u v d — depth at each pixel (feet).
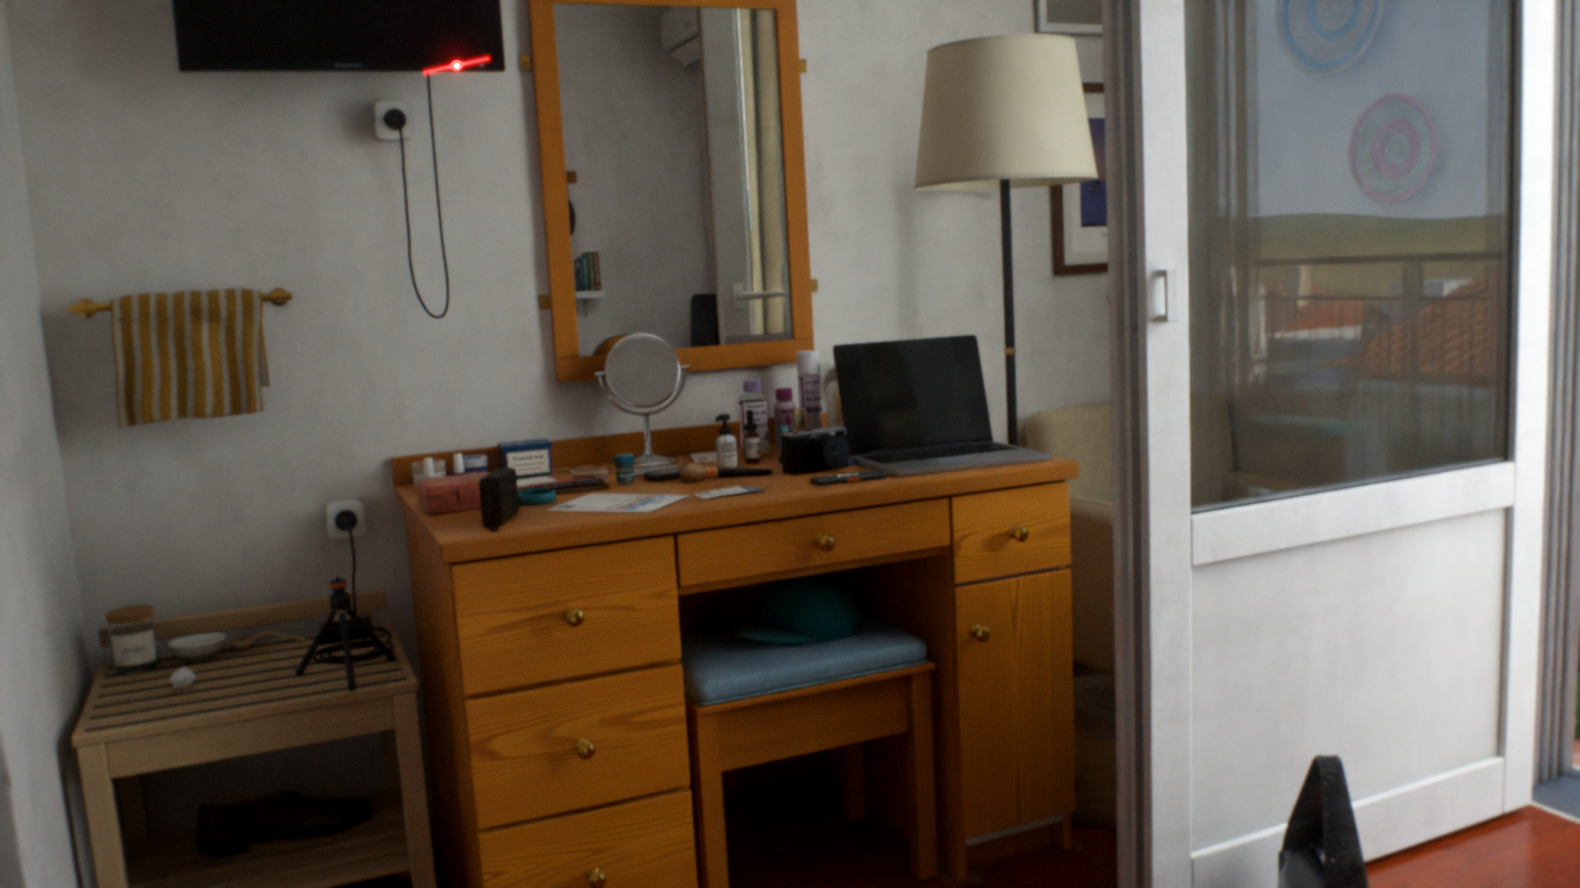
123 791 7.226
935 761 7.679
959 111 8.215
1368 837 7.349
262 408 7.357
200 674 6.943
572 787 6.471
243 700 6.475
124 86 7.113
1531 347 7.479
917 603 7.682
